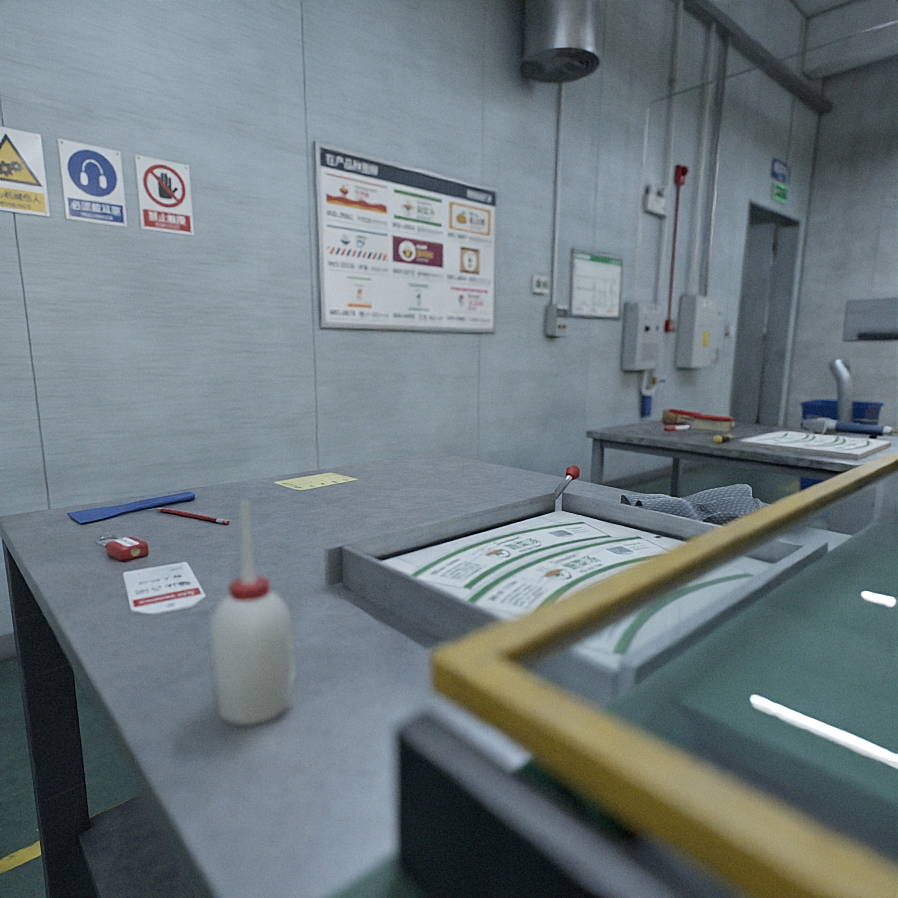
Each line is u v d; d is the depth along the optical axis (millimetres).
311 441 2988
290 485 1242
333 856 341
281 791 391
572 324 4277
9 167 2061
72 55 2140
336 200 2893
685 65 4795
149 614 645
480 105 3428
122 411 2398
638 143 4514
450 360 3539
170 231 2424
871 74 6360
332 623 626
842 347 6822
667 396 5339
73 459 2307
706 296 5434
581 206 4163
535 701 242
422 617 610
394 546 775
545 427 4231
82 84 2170
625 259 4609
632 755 211
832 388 6941
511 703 242
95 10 2167
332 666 542
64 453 2284
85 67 2169
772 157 6102
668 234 4977
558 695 246
